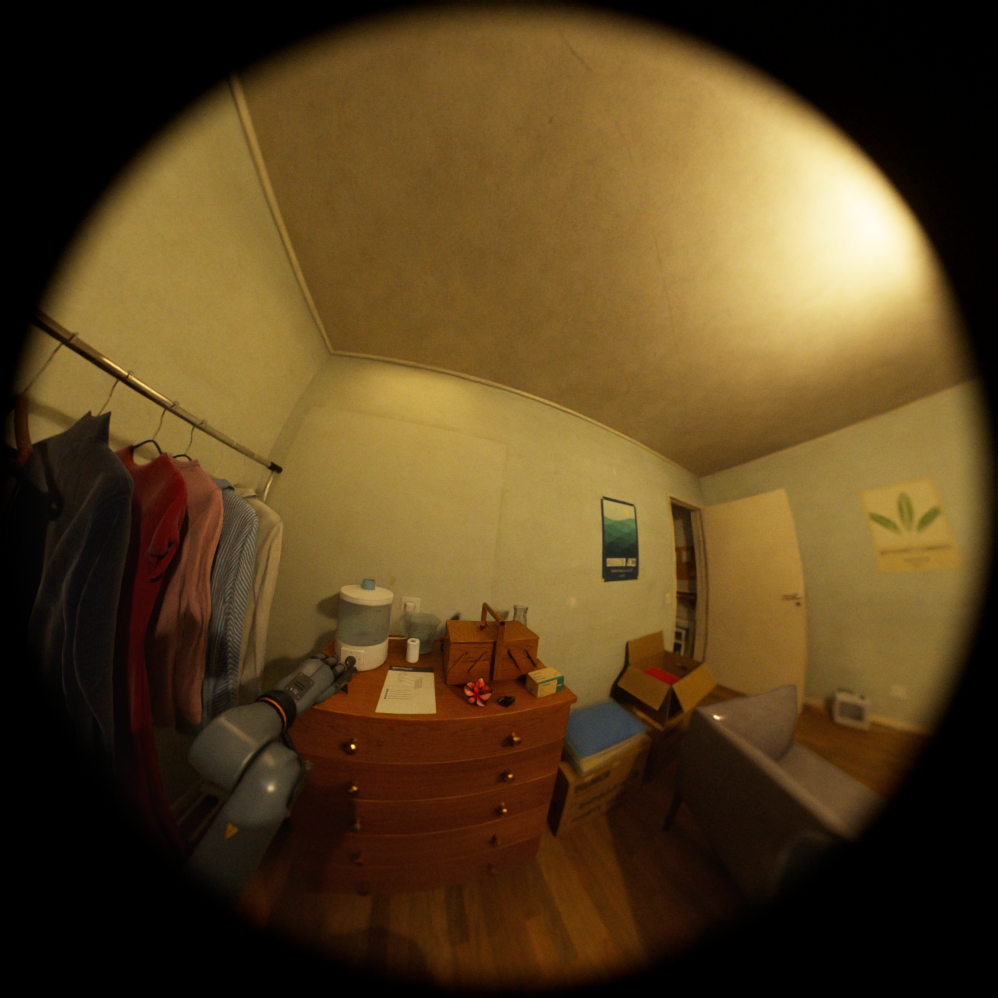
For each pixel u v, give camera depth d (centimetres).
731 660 101.4
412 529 84.3
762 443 107.0
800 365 43.4
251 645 29.5
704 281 39.0
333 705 25.7
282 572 59.6
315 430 79.0
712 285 38.8
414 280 59.4
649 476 152.7
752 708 30.5
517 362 103.0
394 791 21.3
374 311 71.4
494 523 97.1
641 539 128.9
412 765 25.4
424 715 31.1
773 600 86.5
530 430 119.9
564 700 40.1
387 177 22.9
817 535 70.9
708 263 32.8
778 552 91.8
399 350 96.5
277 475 67.7
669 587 128.7
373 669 43.0
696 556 173.5
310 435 77.6
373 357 97.4
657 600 120.7
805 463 84.1
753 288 31.3
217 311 24.0
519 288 62.9
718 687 98.9
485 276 58.9
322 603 62.9
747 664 87.3
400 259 50.2
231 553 26.5
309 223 28.8
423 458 94.3
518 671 50.2
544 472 114.6
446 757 28.4
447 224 39.6
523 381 116.8
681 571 198.7
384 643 48.6
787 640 66.1
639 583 118.1
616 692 91.0
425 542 84.7
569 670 87.3
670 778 42.2
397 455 90.4
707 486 185.3
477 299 69.0
